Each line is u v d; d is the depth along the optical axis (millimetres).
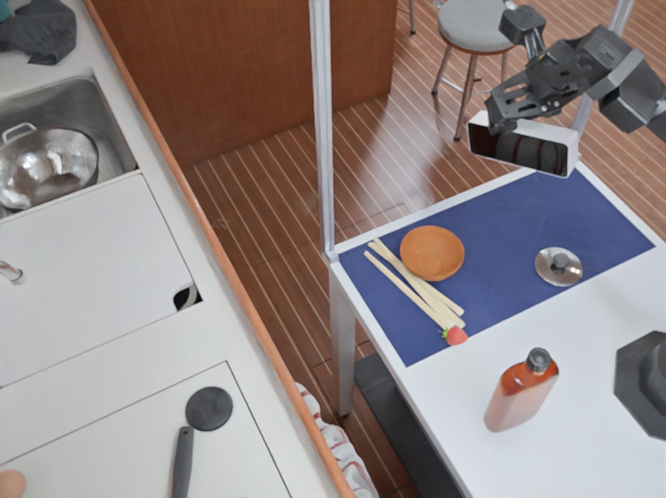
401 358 1132
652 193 2369
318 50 880
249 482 877
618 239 1282
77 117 1490
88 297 1062
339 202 2365
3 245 1130
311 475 882
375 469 1778
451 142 2545
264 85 2376
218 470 888
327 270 2184
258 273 2180
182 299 1268
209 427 918
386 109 2668
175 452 904
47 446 912
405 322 1175
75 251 1120
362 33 2422
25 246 1128
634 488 994
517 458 1024
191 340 1011
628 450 1029
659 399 1042
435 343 1149
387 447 1815
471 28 2233
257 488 872
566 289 1213
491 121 914
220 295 1060
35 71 1421
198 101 2284
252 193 2398
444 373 1115
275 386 962
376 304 1199
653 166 2450
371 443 1822
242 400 949
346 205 2356
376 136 2572
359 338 2025
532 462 1020
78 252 1119
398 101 2696
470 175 2437
